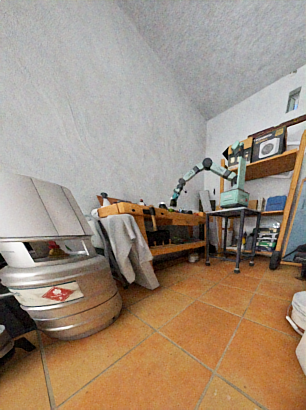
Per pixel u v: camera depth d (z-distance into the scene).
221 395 0.353
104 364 0.437
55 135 0.842
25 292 0.403
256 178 1.819
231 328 0.591
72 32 0.799
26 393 0.361
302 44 1.125
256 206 1.555
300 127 1.423
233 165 1.547
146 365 0.433
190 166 1.910
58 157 0.872
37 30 0.710
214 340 0.528
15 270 0.386
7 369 0.424
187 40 1.093
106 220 0.733
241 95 1.554
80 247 1.064
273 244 1.607
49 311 0.443
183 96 1.504
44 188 0.380
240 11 0.953
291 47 1.141
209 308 0.742
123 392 0.361
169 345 0.507
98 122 0.998
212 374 0.405
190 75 1.341
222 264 1.668
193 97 1.568
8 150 0.721
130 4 0.915
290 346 0.498
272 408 0.326
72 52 0.821
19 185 0.344
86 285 0.488
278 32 1.055
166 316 0.677
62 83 0.821
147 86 1.193
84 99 0.913
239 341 0.522
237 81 1.403
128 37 1.007
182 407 0.330
